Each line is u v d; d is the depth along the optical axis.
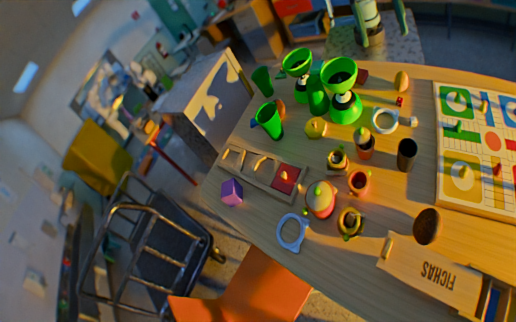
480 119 0.284
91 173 2.825
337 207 0.455
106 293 1.764
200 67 1.185
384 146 0.453
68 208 2.357
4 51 1.077
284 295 0.663
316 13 2.172
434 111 0.397
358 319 0.747
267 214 0.560
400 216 0.351
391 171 0.412
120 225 2.665
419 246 0.267
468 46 0.946
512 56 0.600
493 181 0.218
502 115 0.237
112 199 1.481
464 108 0.327
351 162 0.491
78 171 2.721
